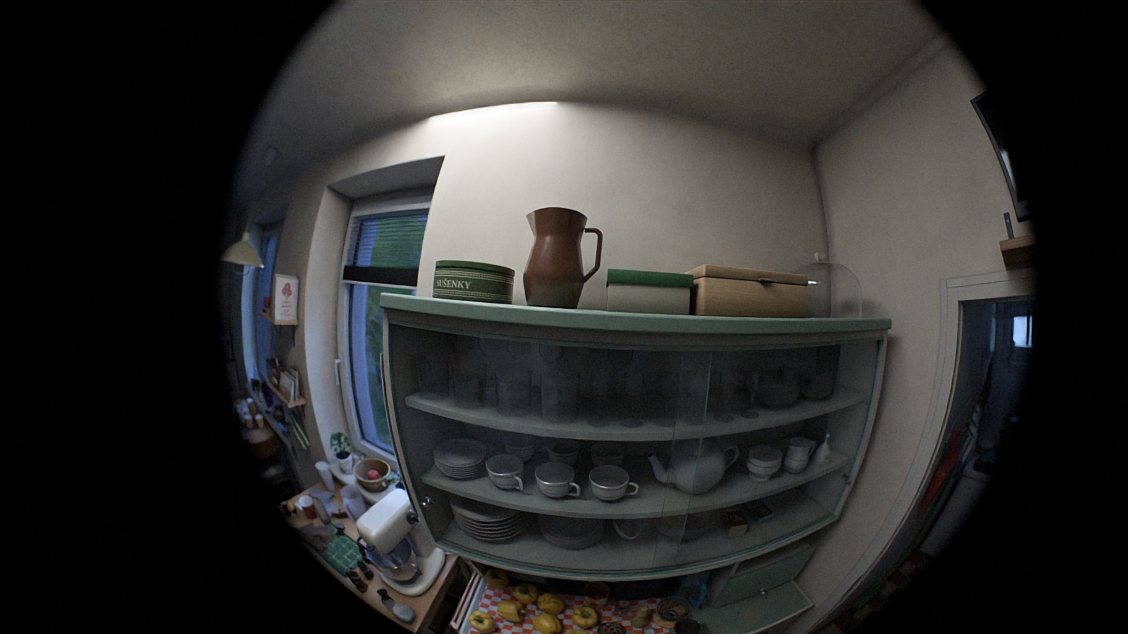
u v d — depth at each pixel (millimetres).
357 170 628
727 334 388
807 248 766
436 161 700
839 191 699
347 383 736
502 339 371
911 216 402
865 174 559
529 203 689
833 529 425
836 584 237
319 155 574
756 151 780
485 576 399
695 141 757
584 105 732
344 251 788
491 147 692
